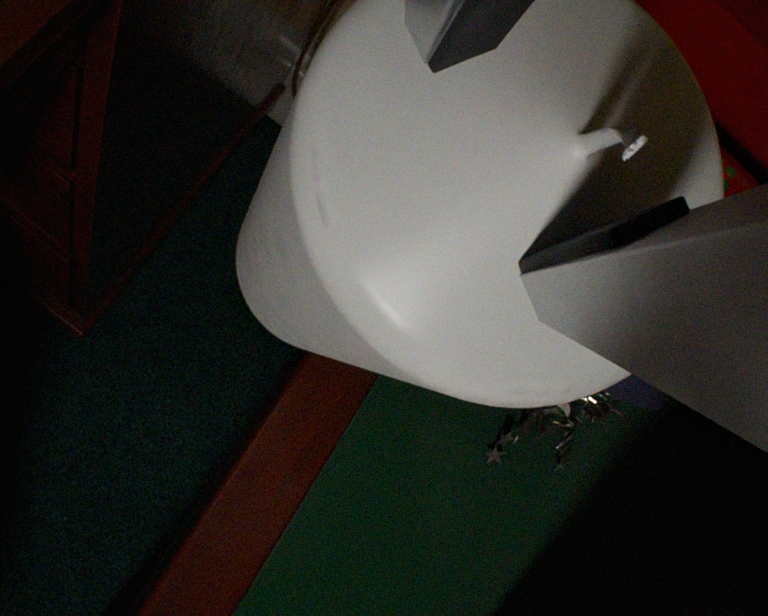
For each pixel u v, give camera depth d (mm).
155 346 1018
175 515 967
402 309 112
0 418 914
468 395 119
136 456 969
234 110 873
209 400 1026
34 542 888
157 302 1035
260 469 338
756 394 54
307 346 234
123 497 948
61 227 644
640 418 423
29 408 932
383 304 113
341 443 356
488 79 108
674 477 422
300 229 116
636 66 116
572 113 106
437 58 105
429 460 370
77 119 474
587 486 398
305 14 844
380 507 354
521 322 113
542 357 116
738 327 53
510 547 372
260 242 184
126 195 652
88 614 888
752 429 57
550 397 120
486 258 110
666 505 414
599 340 87
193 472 991
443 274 111
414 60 110
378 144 110
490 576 364
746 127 496
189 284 1059
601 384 122
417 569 352
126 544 933
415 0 99
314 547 338
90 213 585
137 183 662
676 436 430
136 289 1029
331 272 114
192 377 1026
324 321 141
